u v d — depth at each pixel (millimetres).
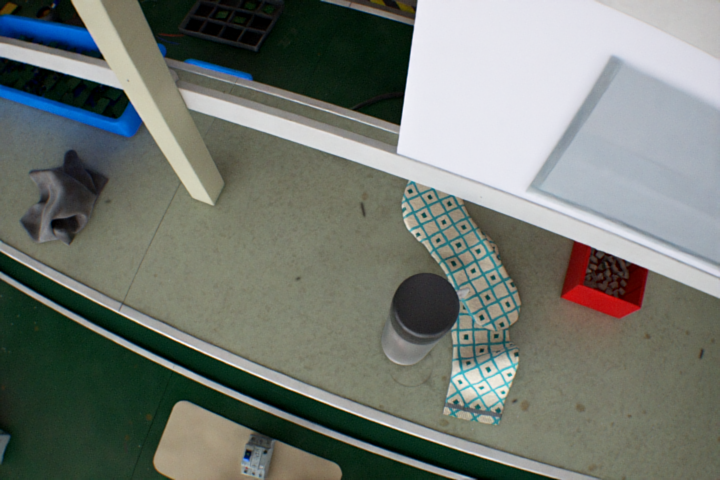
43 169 793
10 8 1408
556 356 760
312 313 780
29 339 1091
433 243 807
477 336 764
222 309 780
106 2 407
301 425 1049
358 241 815
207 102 605
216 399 1063
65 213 767
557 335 770
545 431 724
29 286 1132
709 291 560
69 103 865
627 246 549
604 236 551
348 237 817
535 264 805
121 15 436
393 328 584
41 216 821
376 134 873
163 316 775
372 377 751
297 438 1040
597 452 712
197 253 807
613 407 733
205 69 915
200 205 832
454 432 726
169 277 794
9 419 1027
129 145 867
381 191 841
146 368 1079
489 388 729
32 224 817
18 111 896
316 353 761
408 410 736
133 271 797
